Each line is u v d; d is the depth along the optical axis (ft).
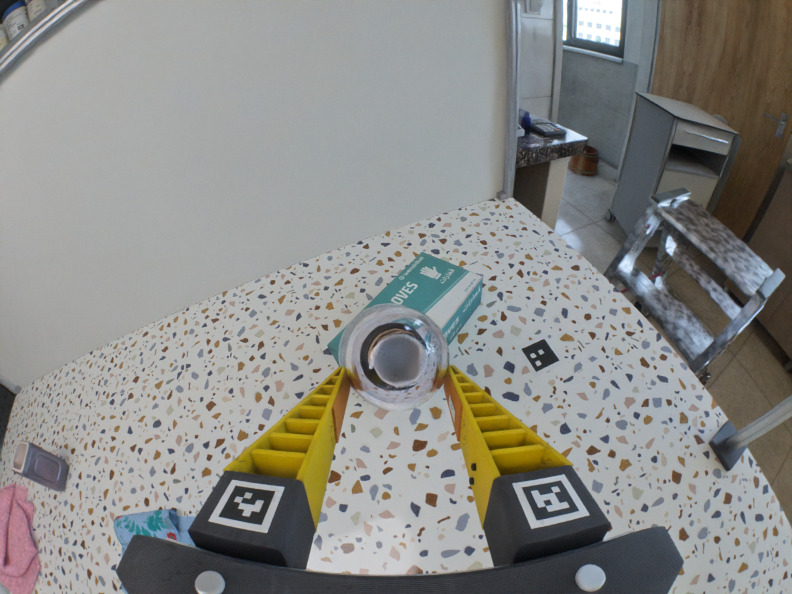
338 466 1.262
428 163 2.071
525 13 3.165
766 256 2.918
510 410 1.332
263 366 1.673
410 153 1.974
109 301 1.769
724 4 1.989
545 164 3.325
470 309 1.665
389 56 1.487
